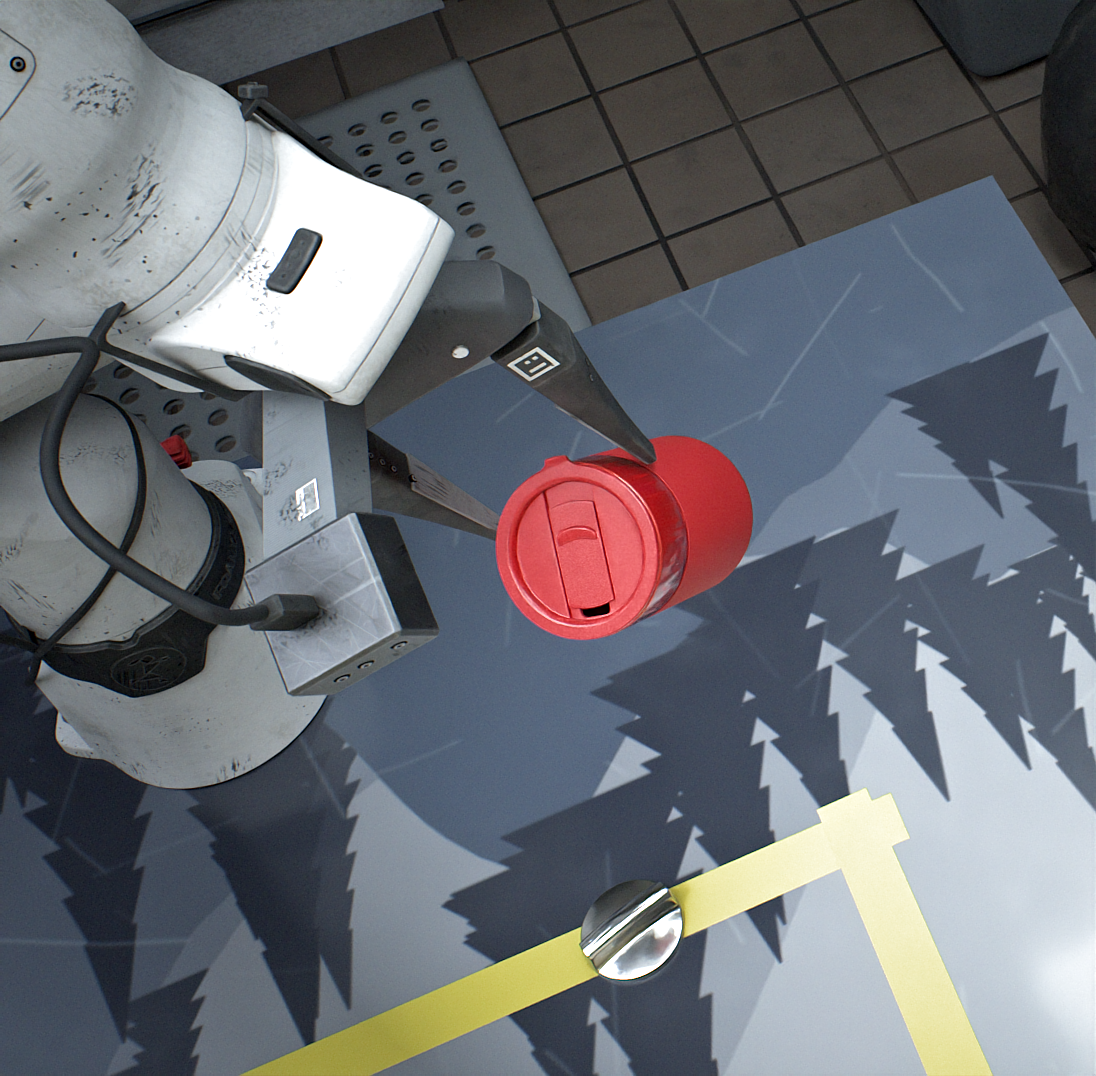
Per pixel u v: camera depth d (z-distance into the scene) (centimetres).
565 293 230.4
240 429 65.8
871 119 247.2
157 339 54.9
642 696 107.8
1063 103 208.0
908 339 123.1
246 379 56.5
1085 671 106.4
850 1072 93.2
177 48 267.6
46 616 94.1
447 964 98.5
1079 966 95.7
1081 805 101.3
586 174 245.1
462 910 100.4
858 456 117.4
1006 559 111.6
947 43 256.1
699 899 99.6
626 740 106.0
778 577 112.1
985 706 105.5
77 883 103.3
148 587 50.0
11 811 106.4
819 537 113.7
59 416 51.3
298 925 100.6
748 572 112.6
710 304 126.5
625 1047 95.0
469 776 105.4
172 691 101.1
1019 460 116.1
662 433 119.8
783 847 101.1
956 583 110.8
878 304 125.2
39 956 100.7
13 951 101.0
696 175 243.3
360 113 254.7
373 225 55.2
